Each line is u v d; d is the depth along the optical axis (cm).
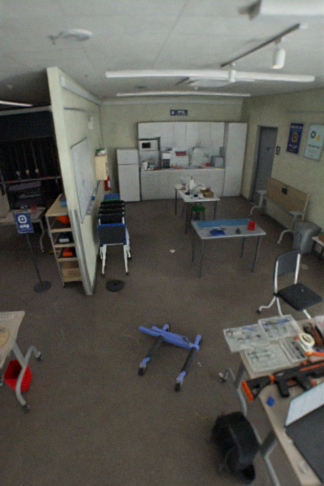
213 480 154.3
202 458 166.0
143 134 622.8
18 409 198.8
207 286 354.6
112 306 323.1
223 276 374.4
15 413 195.7
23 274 390.5
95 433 183.3
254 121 588.4
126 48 166.7
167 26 126.7
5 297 338.5
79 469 161.2
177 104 628.7
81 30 126.2
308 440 116.9
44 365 241.1
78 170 295.6
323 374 145.6
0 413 195.2
